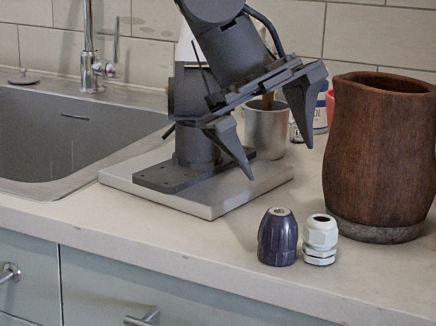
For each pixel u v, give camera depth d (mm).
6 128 1501
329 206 831
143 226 847
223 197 884
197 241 811
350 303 701
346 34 1233
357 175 779
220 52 677
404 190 770
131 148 1106
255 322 789
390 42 1201
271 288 741
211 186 918
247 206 906
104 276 881
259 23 1220
